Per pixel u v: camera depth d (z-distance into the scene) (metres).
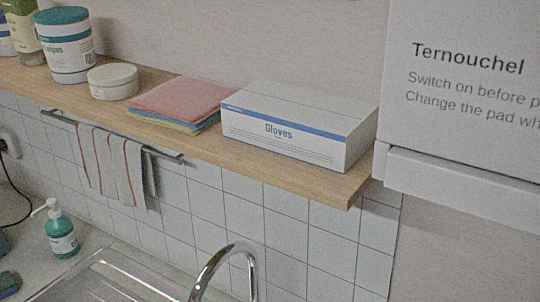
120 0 1.005
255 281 0.992
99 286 1.291
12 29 1.023
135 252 1.394
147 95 0.848
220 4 0.867
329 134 0.653
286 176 0.671
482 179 0.435
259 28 0.843
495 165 0.435
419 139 0.465
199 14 0.904
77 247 1.393
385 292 0.945
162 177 1.188
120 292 1.269
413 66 0.436
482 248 0.793
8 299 1.254
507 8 0.374
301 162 0.701
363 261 0.940
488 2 0.379
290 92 0.764
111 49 1.092
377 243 0.900
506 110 0.408
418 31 0.419
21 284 1.298
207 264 0.842
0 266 1.358
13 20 1.006
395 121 0.470
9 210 1.577
